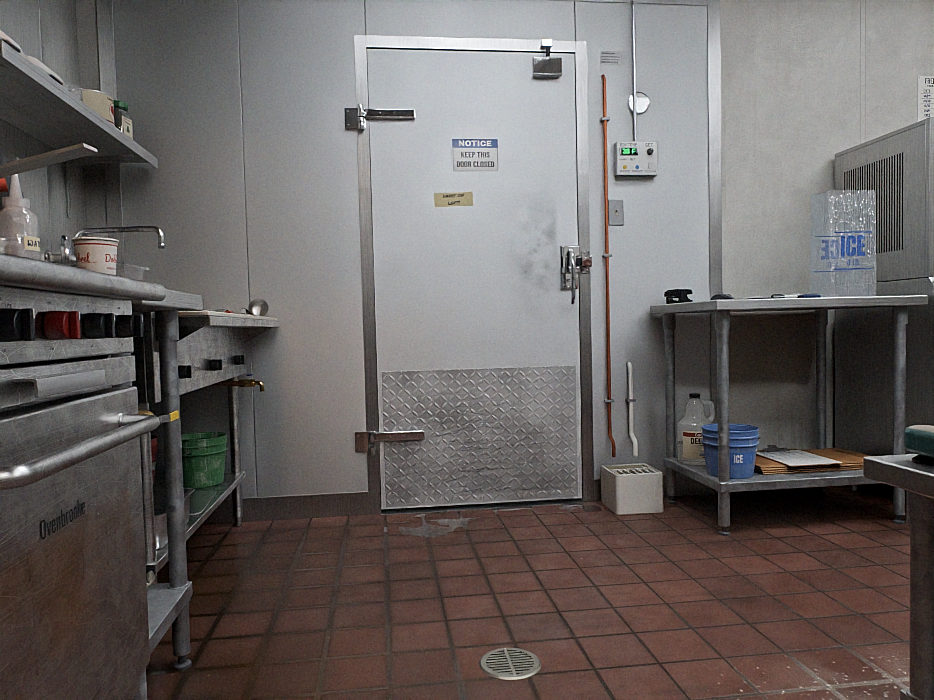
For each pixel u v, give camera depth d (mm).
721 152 3032
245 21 2763
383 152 2852
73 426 947
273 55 2782
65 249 2386
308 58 2799
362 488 2901
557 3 2916
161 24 2724
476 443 2952
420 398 2914
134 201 2740
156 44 2725
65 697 900
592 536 2525
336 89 2818
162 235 2528
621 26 2954
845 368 3044
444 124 2879
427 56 2858
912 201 2634
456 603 1945
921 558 1108
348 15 2812
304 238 2828
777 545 2372
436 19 2856
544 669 1560
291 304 2832
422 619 1844
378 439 2880
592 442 3014
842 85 3091
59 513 899
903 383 2554
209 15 2745
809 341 3124
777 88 3054
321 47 2804
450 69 2872
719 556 2276
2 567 762
